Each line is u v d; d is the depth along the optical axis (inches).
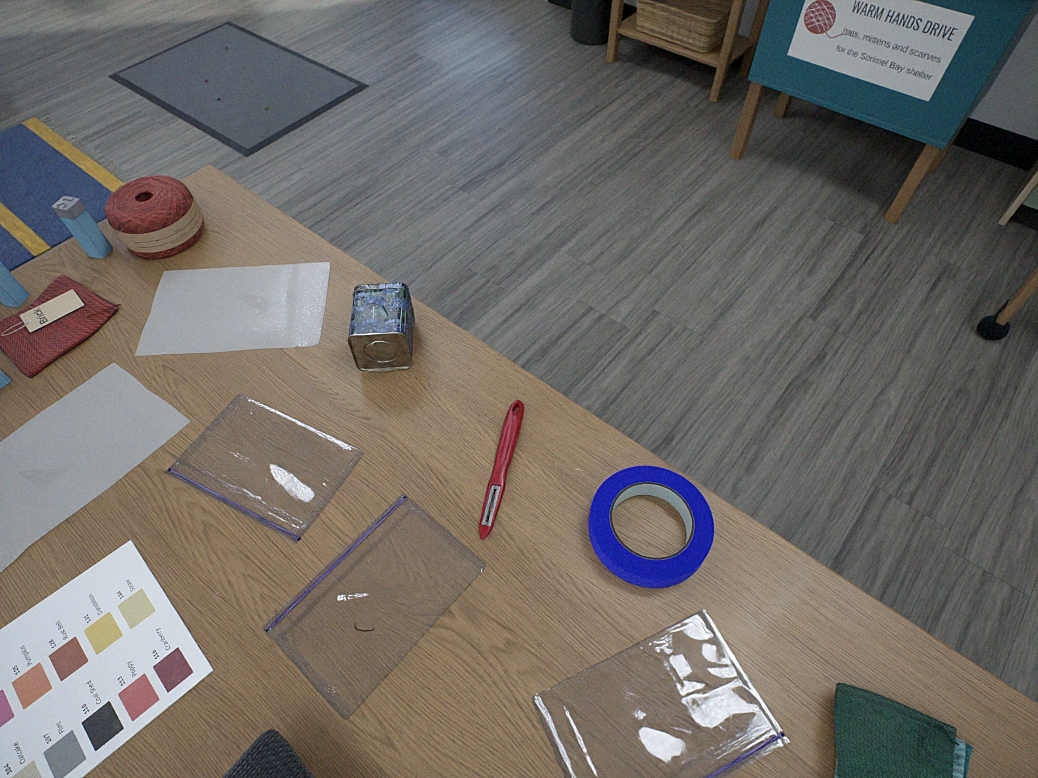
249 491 26.00
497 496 25.44
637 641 22.29
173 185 33.87
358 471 26.46
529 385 28.93
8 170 89.40
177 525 25.17
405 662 22.01
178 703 21.37
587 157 89.25
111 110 98.49
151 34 112.99
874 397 64.40
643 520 24.96
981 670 21.56
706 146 90.32
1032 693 48.18
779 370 66.62
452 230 80.59
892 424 62.48
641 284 74.39
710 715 20.89
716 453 60.89
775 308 71.80
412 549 24.42
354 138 92.96
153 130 95.05
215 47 109.27
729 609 22.89
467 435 27.41
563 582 23.57
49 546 24.74
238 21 115.39
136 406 28.61
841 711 20.13
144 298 32.61
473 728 20.78
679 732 20.61
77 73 105.34
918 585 53.13
